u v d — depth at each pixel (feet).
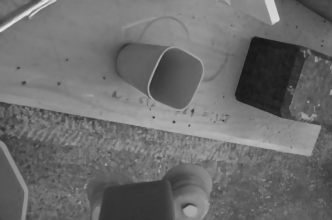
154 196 0.621
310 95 1.958
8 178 3.380
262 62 2.023
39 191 4.497
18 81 1.540
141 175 5.181
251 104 2.068
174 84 1.667
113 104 1.784
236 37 2.046
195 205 0.831
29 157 4.325
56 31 1.563
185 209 0.827
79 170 4.689
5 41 1.474
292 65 1.882
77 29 1.605
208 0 1.894
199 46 1.941
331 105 2.070
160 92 1.684
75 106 1.692
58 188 4.610
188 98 1.590
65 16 1.564
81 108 1.709
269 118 2.345
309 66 1.895
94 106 1.738
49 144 4.405
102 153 4.787
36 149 4.342
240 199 6.328
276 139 2.430
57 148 4.467
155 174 5.299
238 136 2.252
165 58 1.713
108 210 0.602
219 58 2.026
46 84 1.601
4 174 3.352
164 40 1.829
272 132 2.393
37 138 4.315
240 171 6.147
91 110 1.736
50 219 4.667
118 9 1.672
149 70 1.473
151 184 0.650
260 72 2.025
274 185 6.682
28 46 1.524
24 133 4.224
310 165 7.074
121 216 0.586
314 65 1.912
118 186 0.655
